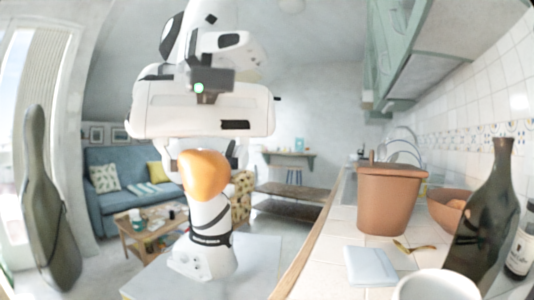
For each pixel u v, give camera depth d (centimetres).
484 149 32.6
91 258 99.4
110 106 199.0
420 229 31.9
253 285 40.7
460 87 45.8
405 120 140.8
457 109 51.3
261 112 25.5
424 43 37.2
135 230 103.8
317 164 331.6
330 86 312.0
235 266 47.2
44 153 73.6
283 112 356.2
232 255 47.1
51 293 36.3
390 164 37.7
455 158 54.6
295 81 341.3
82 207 103.6
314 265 25.6
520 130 13.3
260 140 381.8
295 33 224.4
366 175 33.3
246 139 25.4
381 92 109.2
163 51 26.3
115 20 102.6
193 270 43.1
